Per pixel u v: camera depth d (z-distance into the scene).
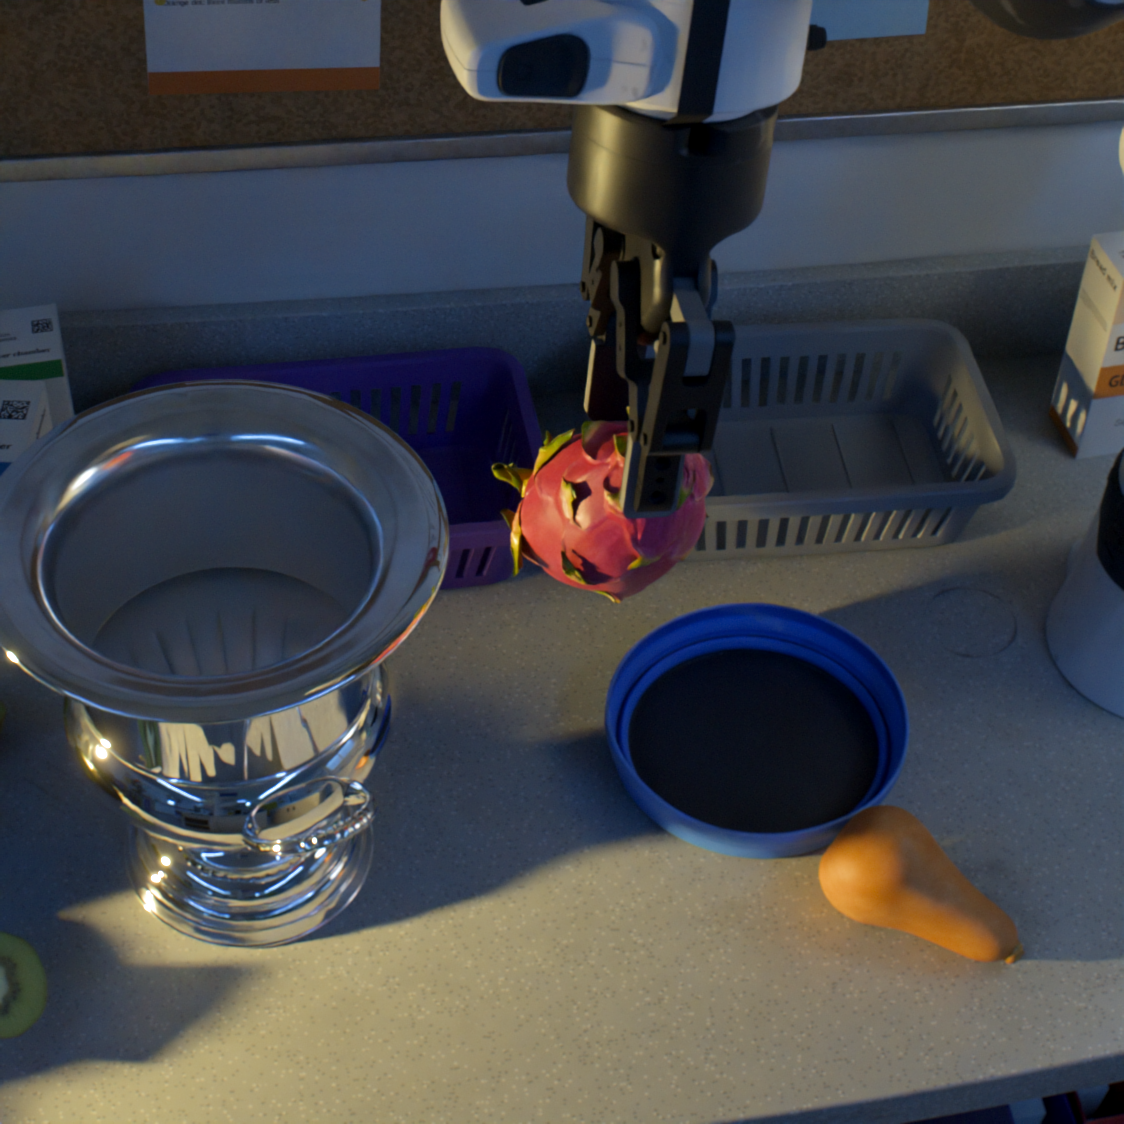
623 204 0.663
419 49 1.180
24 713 1.076
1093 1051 0.872
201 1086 0.865
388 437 0.920
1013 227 1.328
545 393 1.335
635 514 0.712
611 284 0.697
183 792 0.851
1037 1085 0.875
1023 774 1.037
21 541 0.857
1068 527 1.214
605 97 0.637
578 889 0.976
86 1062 0.873
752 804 1.020
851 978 0.921
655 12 0.624
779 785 1.031
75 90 1.168
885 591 1.169
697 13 0.618
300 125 1.201
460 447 1.284
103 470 0.913
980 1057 0.874
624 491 0.708
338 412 0.935
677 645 1.116
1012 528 1.215
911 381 1.302
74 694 0.775
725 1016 0.903
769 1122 0.855
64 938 0.939
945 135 1.276
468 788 1.037
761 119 0.660
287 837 0.873
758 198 0.676
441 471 1.265
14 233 1.235
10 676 1.100
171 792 0.852
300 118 1.198
